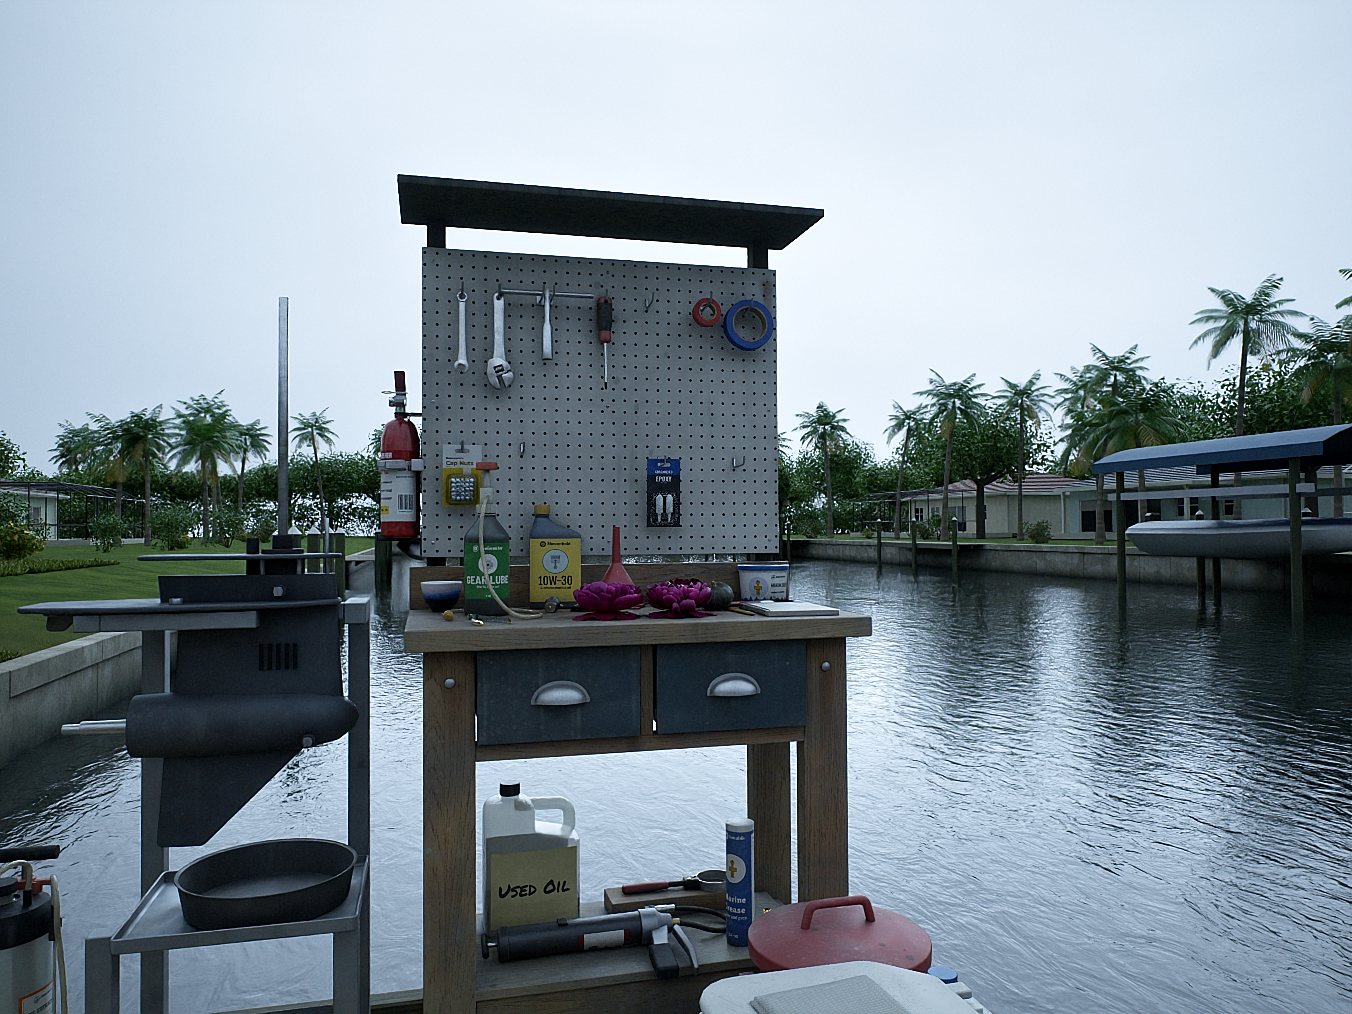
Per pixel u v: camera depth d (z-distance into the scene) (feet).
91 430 160.933
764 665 5.828
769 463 7.241
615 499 6.941
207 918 5.088
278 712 5.445
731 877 6.000
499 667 5.435
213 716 5.356
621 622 5.597
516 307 6.797
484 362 6.732
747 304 7.068
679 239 7.276
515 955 5.758
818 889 5.936
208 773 5.484
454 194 6.268
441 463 6.643
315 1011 6.012
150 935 5.068
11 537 72.654
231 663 5.483
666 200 6.480
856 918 5.298
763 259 7.349
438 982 5.361
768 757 6.915
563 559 6.561
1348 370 107.773
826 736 5.973
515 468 6.768
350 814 6.149
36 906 5.468
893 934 5.107
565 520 6.848
